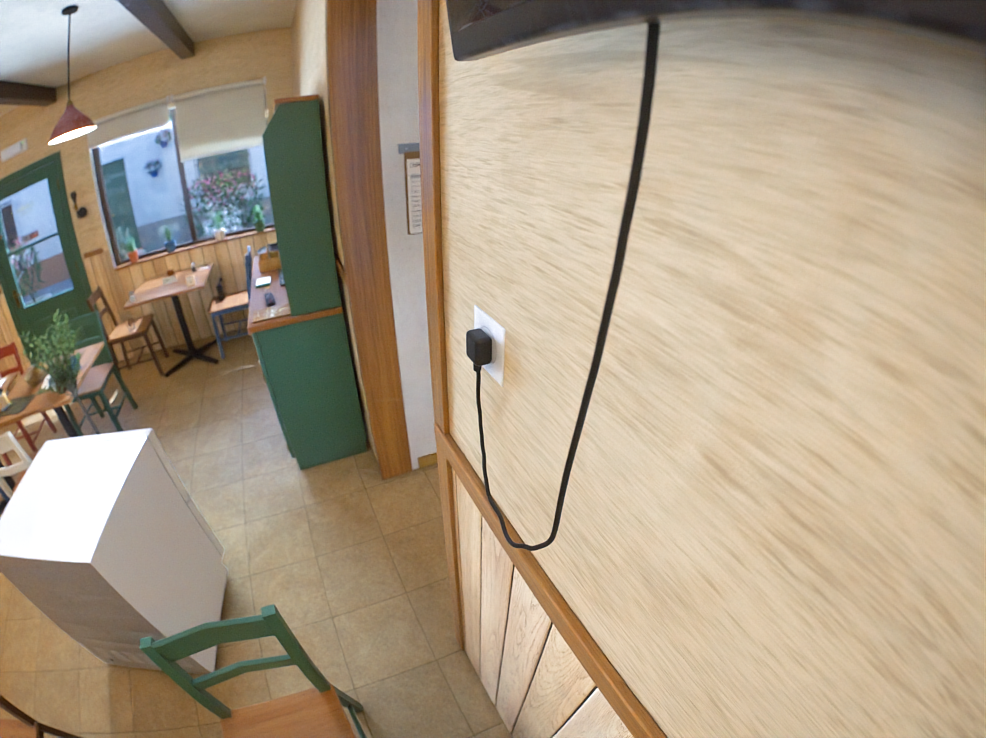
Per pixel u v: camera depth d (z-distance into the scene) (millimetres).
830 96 125
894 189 116
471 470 728
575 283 352
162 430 2469
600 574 426
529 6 171
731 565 256
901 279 126
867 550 159
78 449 1116
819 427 183
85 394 2081
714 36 164
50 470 1008
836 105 125
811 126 142
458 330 636
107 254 2766
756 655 237
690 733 315
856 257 145
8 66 897
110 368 2312
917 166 101
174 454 2284
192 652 700
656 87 214
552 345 411
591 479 403
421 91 508
